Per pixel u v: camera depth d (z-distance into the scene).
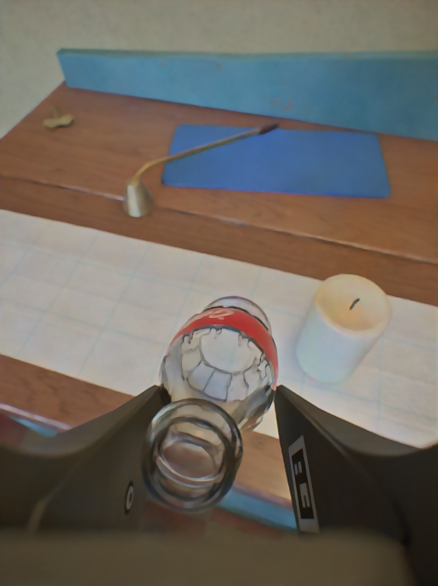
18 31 0.575
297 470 0.108
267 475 0.268
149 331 0.337
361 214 0.422
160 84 0.550
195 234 0.408
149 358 0.321
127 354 0.324
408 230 0.407
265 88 0.510
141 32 0.522
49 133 0.525
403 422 0.286
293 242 0.399
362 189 0.441
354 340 0.240
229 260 0.384
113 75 0.561
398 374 0.310
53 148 0.504
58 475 0.060
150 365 0.317
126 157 0.490
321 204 0.433
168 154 0.486
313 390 0.302
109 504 0.083
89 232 0.409
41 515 0.053
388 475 0.057
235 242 0.400
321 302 0.252
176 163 0.475
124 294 0.362
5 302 0.355
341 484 0.074
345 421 0.092
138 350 0.325
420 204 0.430
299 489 0.107
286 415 0.122
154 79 0.547
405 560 0.053
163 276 0.372
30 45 0.588
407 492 0.051
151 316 0.347
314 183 0.448
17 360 0.324
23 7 0.543
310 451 0.095
